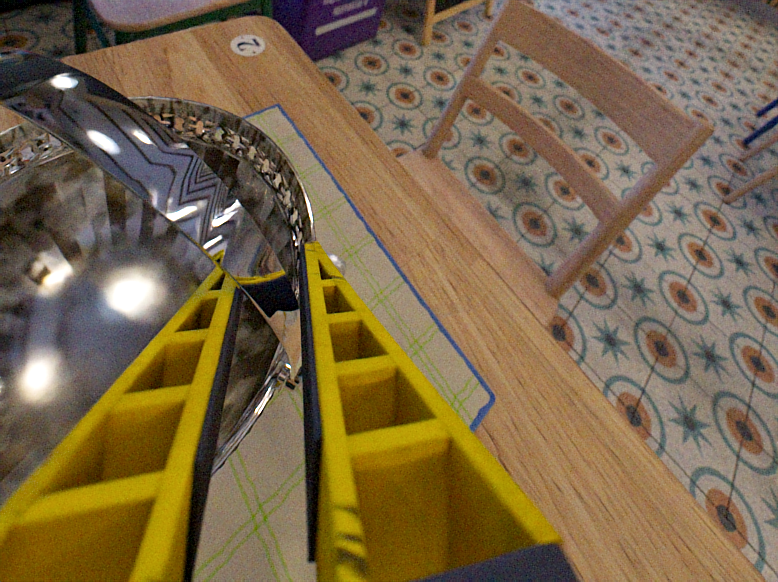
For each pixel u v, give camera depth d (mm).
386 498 56
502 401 319
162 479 52
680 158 569
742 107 2211
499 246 735
